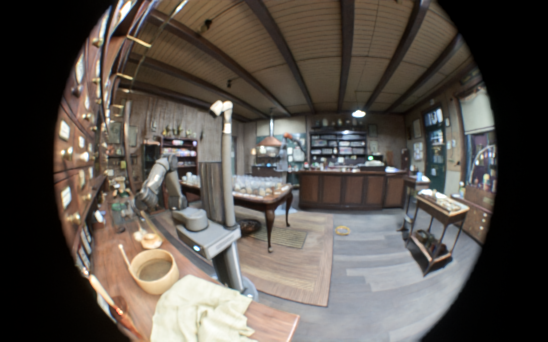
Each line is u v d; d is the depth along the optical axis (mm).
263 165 5638
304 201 3262
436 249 439
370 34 1025
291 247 1697
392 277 724
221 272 719
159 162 450
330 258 1364
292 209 3148
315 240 1823
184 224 589
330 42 1444
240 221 2381
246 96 3584
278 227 2302
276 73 2479
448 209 425
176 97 2679
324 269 1190
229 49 1632
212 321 121
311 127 4905
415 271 595
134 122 1901
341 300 718
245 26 1200
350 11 717
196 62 1763
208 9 778
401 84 1903
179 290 186
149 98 2176
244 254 1523
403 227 1444
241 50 1702
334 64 1994
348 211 2770
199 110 3869
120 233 283
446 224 410
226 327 120
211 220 695
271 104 4303
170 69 1603
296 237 1948
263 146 5375
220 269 719
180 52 1370
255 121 6050
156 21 533
